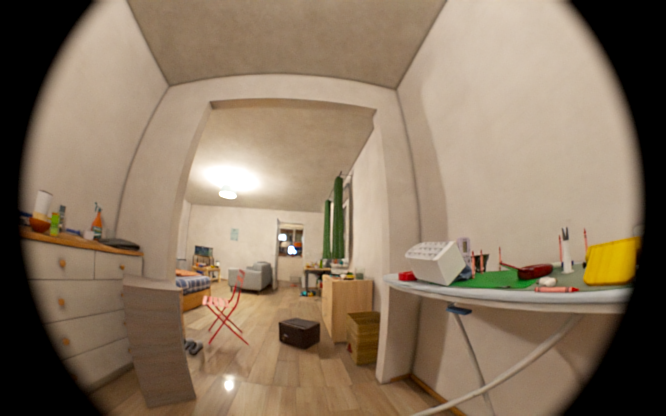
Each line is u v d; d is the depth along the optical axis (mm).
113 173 835
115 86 610
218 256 5716
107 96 569
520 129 478
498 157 625
